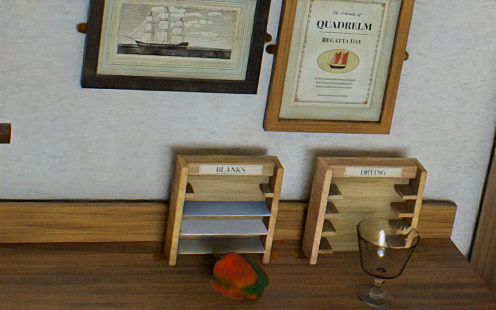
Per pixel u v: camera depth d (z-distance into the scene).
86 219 2.048
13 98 1.967
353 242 2.204
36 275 1.935
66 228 2.041
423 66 2.220
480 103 2.293
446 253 2.270
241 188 2.083
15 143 1.994
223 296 1.979
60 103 1.998
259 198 2.103
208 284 2.006
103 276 1.970
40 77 1.970
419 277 2.162
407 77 2.216
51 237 2.037
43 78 1.973
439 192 2.331
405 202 2.211
